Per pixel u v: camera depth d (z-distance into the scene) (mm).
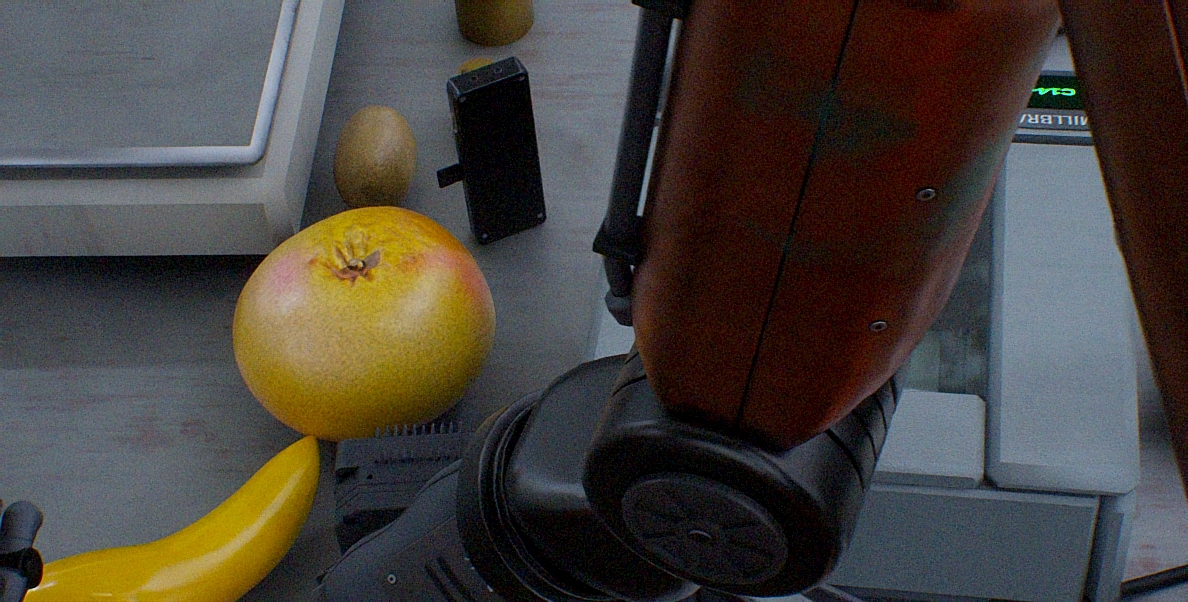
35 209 958
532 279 977
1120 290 739
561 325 957
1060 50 1052
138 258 1004
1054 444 698
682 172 424
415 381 866
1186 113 273
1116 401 707
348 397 862
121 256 1006
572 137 1037
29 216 962
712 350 460
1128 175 289
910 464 697
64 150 940
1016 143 791
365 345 857
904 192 401
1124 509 697
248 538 845
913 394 716
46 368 963
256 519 850
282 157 961
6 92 967
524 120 947
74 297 990
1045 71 843
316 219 1013
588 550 547
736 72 391
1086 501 697
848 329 439
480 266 985
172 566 828
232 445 925
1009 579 735
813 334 443
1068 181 776
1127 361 721
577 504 538
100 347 969
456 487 605
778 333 447
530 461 557
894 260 419
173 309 981
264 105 952
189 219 957
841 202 407
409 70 1078
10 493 917
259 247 969
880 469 699
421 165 1032
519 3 1072
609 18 1094
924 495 706
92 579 819
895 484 706
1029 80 386
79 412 944
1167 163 280
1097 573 726
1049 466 692
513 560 568
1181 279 286
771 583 516
